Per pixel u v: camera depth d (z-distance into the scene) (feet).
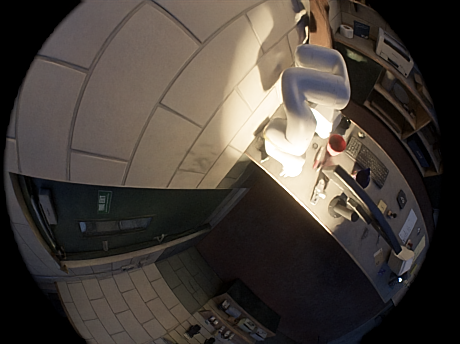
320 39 1.066
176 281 4.344
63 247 0.974
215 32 0.800
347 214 1.153
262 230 5.178
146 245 3.380
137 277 3.350
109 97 0.677
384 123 2.374
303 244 4.145
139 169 1.384
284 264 4.356
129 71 0.655
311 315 2.665
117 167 1.137
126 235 2.505
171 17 0.487
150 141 1.265
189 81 1.086
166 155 1.554
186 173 2.068
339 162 1.783
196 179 2.380
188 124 1.468
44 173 0.394
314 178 2.027
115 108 0.778
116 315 1.305
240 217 5.806
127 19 0.297
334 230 1.657
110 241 2.187
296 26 1.045
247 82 1.543
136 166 1.327
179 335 1.870
